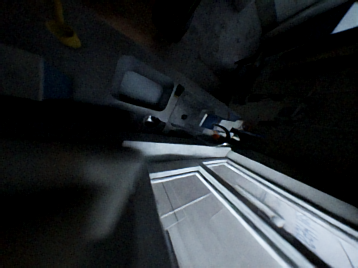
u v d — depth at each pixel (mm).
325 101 689
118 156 67
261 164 639
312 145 991
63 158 51
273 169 597
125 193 86
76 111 384
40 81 212
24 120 291
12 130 225
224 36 1503
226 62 1757
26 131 237
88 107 398
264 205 269
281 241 217
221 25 1400
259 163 652
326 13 1333
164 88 517
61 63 314
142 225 167
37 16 260
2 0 230
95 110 414
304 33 1472
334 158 871
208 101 753
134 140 340
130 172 78
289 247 207
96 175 64
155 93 509
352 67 947
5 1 232
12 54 182
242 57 1913
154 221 178
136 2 886
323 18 1350
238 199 309
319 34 1322
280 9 1512
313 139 998
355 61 900
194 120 998
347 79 948
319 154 941
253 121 1518
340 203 395
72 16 287
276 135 1243
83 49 325
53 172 51
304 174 720
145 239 150
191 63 1420
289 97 855
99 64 359
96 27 318
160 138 542
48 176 51
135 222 169
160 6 815
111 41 349
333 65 984
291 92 1101
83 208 54
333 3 1257
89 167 60
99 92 395
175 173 386
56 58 305
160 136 591
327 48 1082
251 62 2050
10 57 182
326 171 883
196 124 999
